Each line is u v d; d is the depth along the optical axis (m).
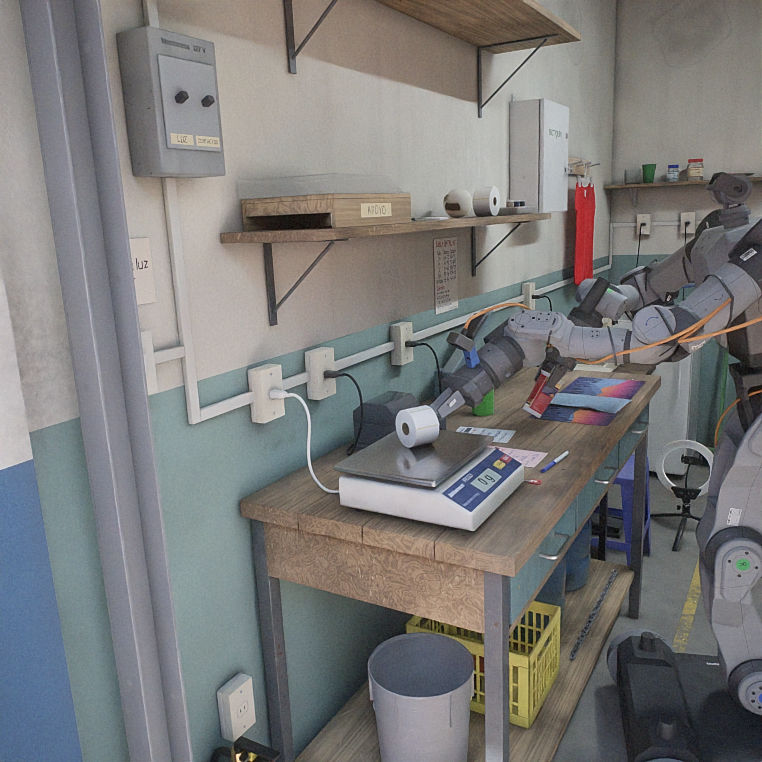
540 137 2.590
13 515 0.919
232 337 1.428
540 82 2.899
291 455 1.630
